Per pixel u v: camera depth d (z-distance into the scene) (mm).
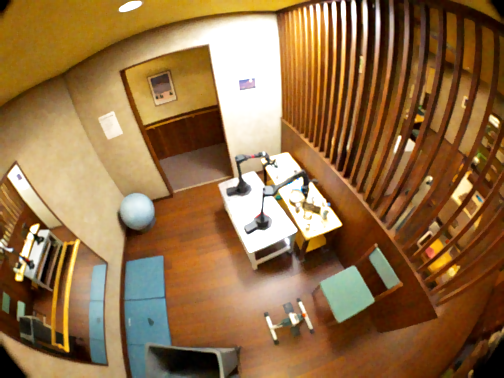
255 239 1645
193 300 1692
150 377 530
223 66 1922
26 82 505
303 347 1221
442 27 279
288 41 1674
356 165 1327
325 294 1264
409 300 808
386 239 1091
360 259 1333
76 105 1530
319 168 1912
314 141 1887
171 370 752
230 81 2067
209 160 3599
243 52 1868
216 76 1979
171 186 3137
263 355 1208
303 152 2189
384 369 762
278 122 2625
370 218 1255
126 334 1262
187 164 3583
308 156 2090
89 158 1838
